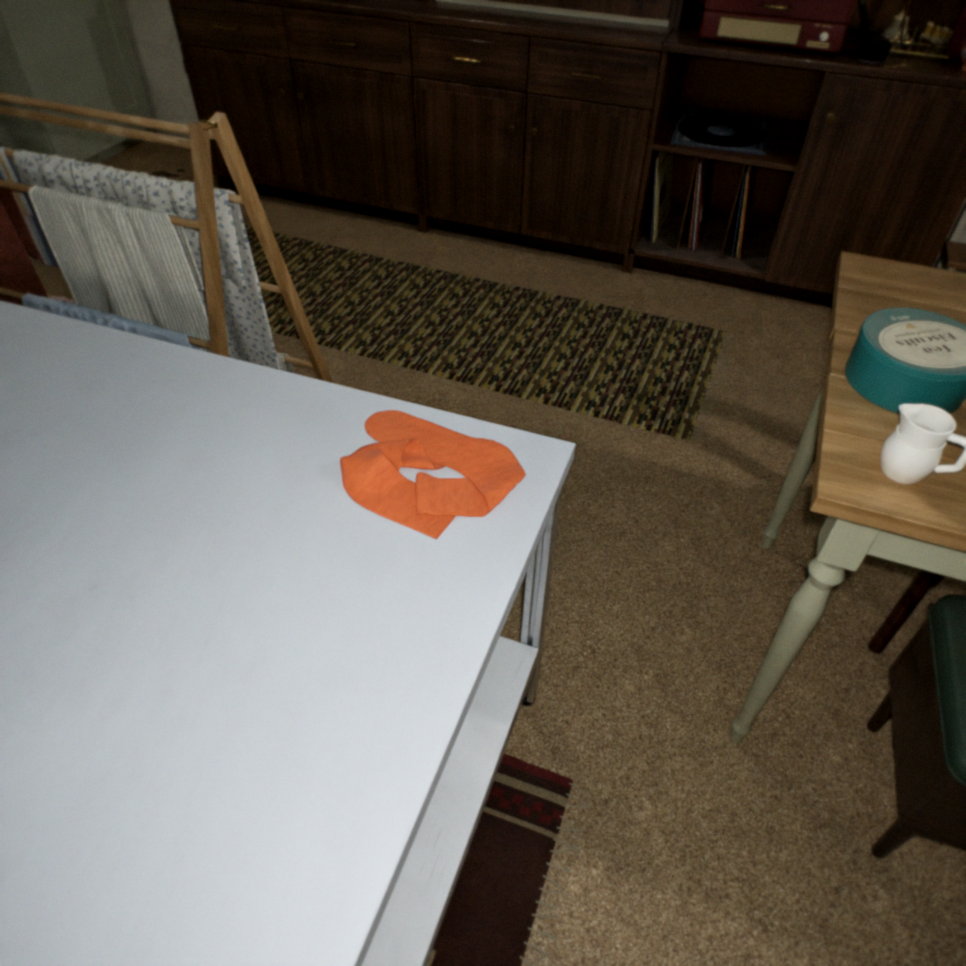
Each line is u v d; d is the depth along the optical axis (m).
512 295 2.679
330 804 0.694
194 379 1.154
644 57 2.289
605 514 1.925
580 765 1.450
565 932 1.245
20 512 0.951
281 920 0.626
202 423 1.080
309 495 0.979
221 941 0.614
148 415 1.091
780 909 1.274
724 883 1.302
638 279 2.780
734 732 1.461
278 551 0.911
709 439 2.140
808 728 1.511
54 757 0.723
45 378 1.151
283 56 2.721
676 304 2.659
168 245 1.418
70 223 1.479
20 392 1.126
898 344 1.039
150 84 3.585
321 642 0.819
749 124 2.604
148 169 3.437
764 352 2.453
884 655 1.635
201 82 2.917
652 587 1.760
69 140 3.258
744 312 2.626
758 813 1.388
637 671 1.599
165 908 0.631
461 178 2.782
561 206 2.711
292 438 1.059
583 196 2.655
